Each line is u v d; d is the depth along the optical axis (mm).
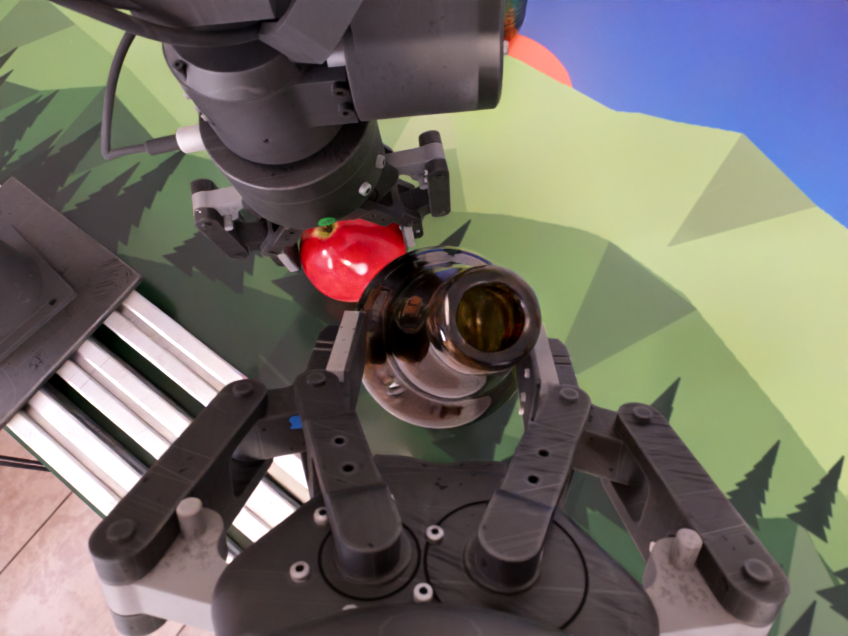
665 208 464
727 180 471
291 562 115
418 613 79
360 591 110
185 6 159
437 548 119
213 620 109
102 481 381
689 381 419
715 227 458
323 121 225
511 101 501
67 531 1109
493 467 141
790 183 469
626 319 435
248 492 157
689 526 127
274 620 105
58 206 479
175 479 130
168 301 449
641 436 150
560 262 452
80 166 491
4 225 427
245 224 365
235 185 261
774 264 447
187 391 426
